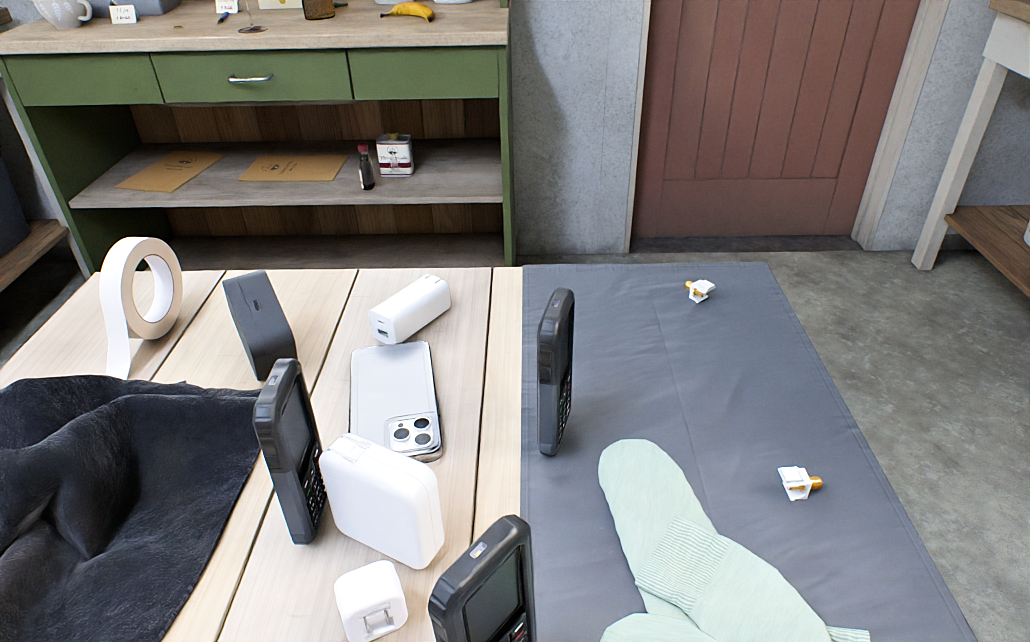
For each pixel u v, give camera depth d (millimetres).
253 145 2264
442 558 468
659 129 2377
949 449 1715
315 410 591
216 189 1984
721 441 549
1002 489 1609
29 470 445
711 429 561
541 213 2453
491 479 524
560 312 475
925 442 1736
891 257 2480
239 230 2493
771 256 2504
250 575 460
